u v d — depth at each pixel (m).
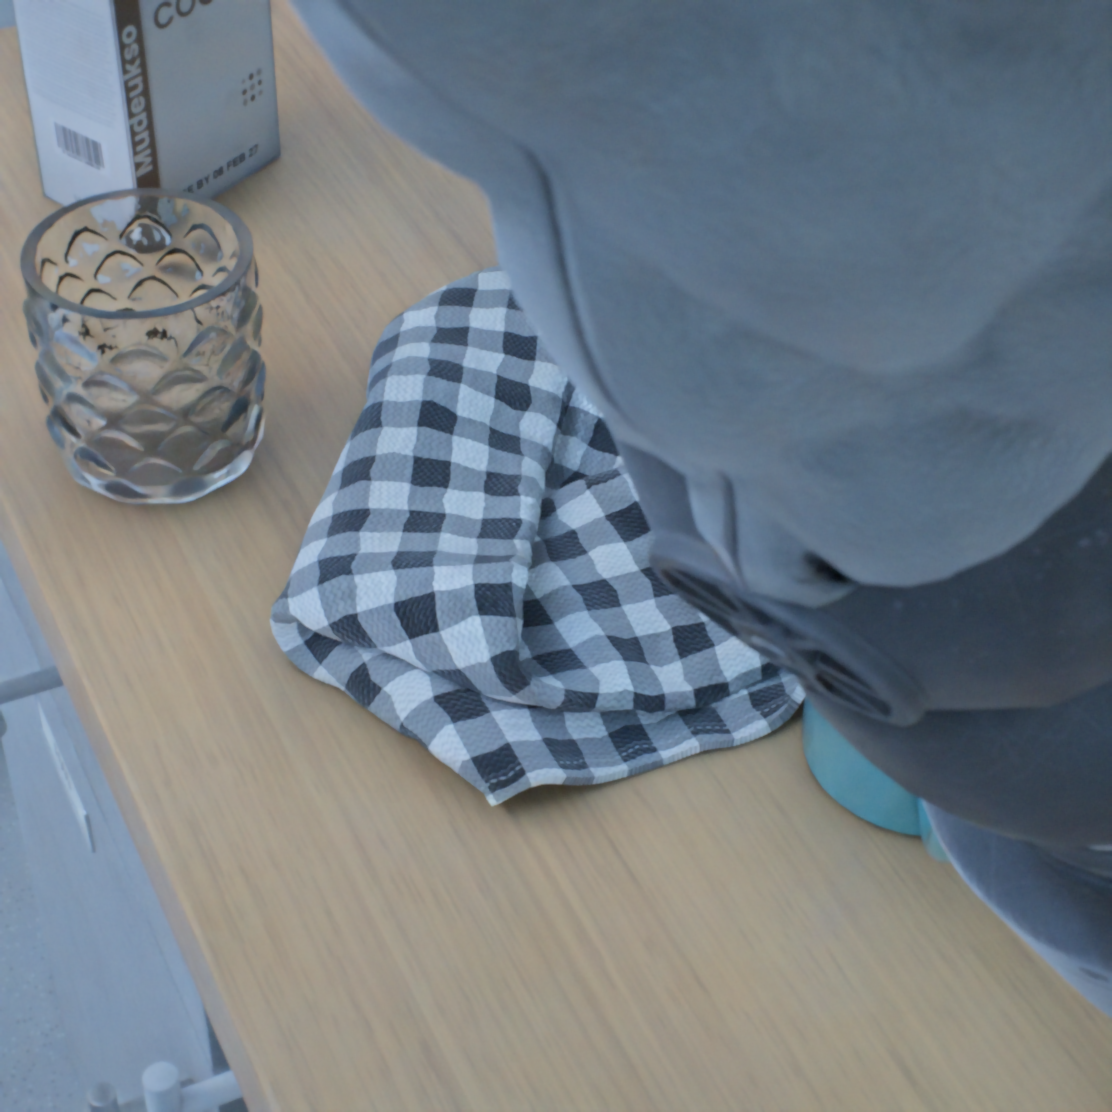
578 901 0.663
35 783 1.206
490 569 0.701
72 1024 1.446
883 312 0.132
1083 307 0.143
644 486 0.218
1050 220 0.128
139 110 0.880
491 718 0.691
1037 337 0.146
